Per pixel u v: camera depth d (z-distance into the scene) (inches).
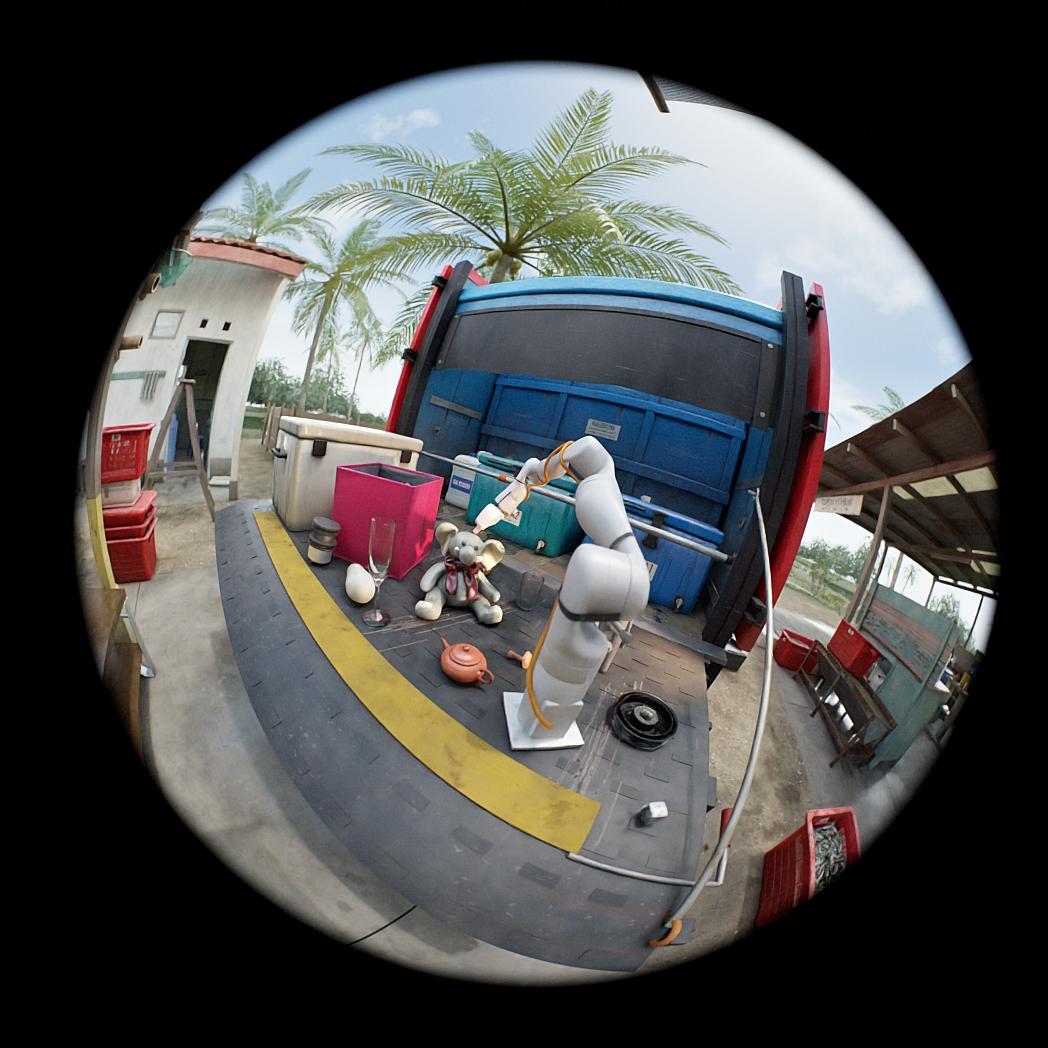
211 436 79.44
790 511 30.15
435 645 21.90
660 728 17.58
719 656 30.88
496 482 57.46
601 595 12.71
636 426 64.34
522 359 48.01
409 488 27.46
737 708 56.13
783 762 33.51
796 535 27.60
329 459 31.97
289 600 18.73
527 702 15.52
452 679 18.80
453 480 70.81
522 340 47.73
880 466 56.48
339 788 7.86
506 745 14.35
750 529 32.06
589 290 41.11
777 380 29.16
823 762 28.08
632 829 8.92
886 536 108.05
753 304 28.10
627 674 24.70
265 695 10.51
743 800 7.15
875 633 46.81
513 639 26.25
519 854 7.12
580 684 14.10
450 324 55.78
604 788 12.06
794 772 29.12
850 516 128.47
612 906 3.82
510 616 30.21
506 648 24.57
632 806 10.67
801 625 136.40
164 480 54.24
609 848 7.68
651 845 7.64
